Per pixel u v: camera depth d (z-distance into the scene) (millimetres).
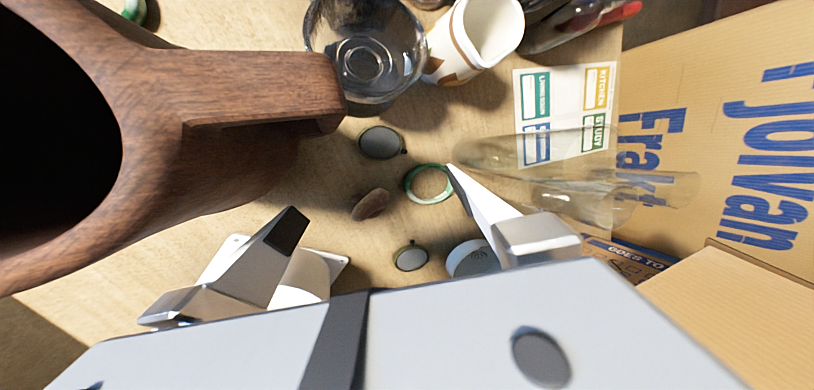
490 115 268
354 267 267
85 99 121
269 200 215
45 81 101
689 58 347
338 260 252
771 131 311
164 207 54
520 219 50
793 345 168
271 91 54
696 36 333
